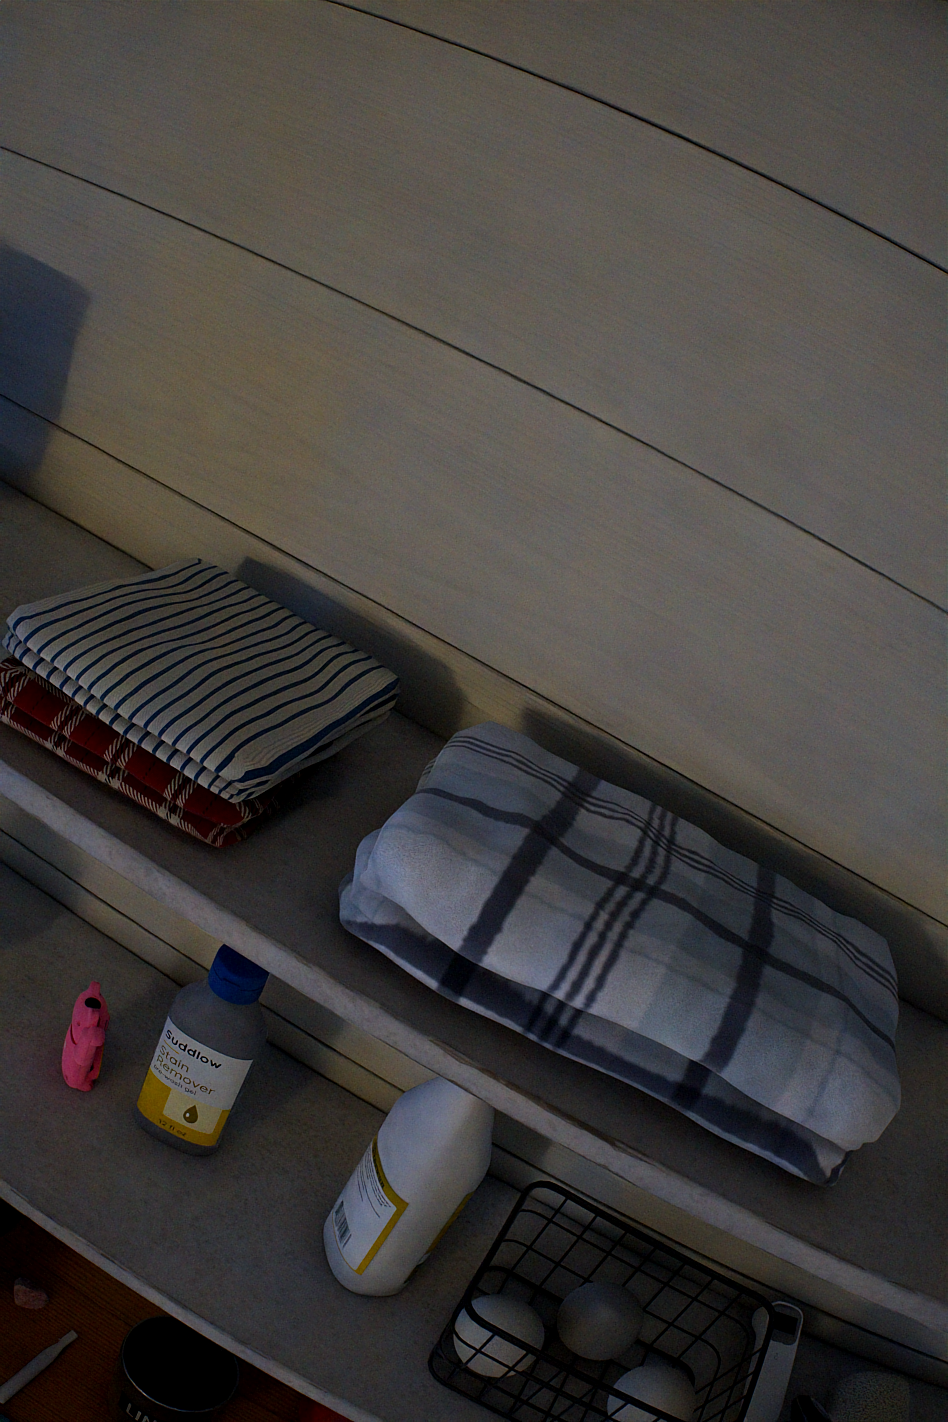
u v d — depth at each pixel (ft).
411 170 2.672
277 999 3.551
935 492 2.499
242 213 2.842
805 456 2.577
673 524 2.730
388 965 2.263
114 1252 2.734
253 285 2.895
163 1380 3.856
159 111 2.828
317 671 2.637
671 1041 2.078
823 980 2.274
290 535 3.068
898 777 2.720
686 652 2.810
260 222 2.834
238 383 2.989
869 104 2.285
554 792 2.491
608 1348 2.852
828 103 2.316
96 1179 2.907
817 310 2.470
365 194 2.727
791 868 2.879
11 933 3.526
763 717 2.792
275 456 3.016
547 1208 3.432
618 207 2.545
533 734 3.006
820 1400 3.045
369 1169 2.850
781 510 2.632
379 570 3.013
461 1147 2.678
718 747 2.852
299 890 2.348
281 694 2.491
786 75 2.326
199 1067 2.948
